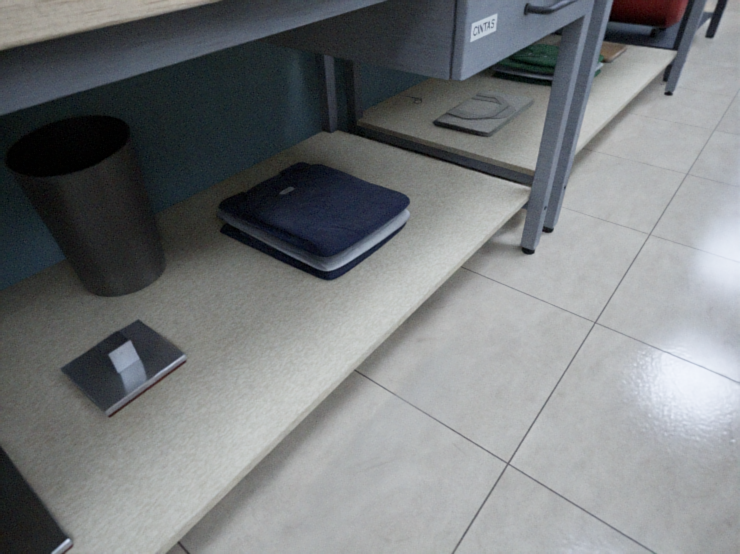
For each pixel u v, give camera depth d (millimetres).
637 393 1003
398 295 987
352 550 788
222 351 885
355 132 1721
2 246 1044
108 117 982
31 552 609
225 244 1144
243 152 1455
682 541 783
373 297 985
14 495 667
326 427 965
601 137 1945
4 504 658
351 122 1709
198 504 670
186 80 1230
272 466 904
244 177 1397
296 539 804
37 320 964
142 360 848
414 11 669
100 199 852
